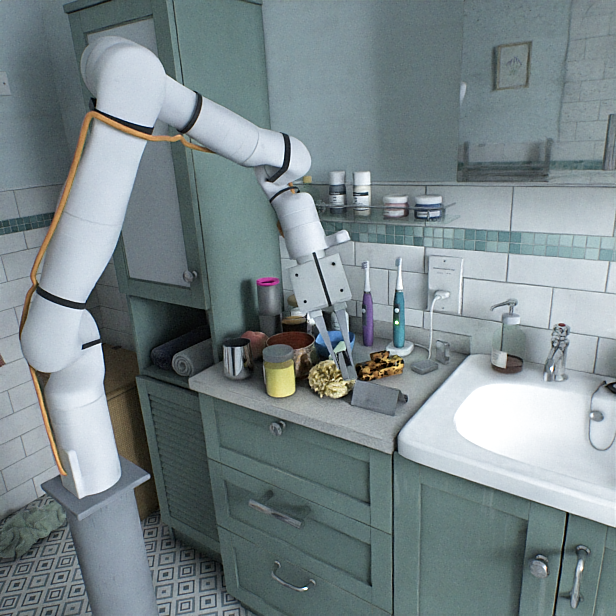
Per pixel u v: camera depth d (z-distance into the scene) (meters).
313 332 1.426
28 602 1.669
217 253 1.363
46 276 0.760
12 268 1.940
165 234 1.374
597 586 0.850
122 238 1.484
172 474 1.724
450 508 0.981
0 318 1.930
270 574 1.391
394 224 1.339
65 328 0.783
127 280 1.524
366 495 1.096
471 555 0.987
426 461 0.938
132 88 0.658
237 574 1.483
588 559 0.844
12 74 1.849
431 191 1.256
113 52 0.641
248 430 1.256
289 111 1.424
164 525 1.966
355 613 1.237
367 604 1.190
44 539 1.933
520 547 0.919
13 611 1.640
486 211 1.196
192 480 1.661
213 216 1.331
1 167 1.864
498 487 0.868
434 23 1.143
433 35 1.152
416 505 1.016
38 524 1.935
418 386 1.175
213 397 1.283
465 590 1.021
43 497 2.165
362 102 1.295
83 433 0.864
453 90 1.163
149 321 1.654
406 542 1.061
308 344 1.321
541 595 0.916
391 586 1.126
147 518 2.008
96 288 2.238
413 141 1.251
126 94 0.658
